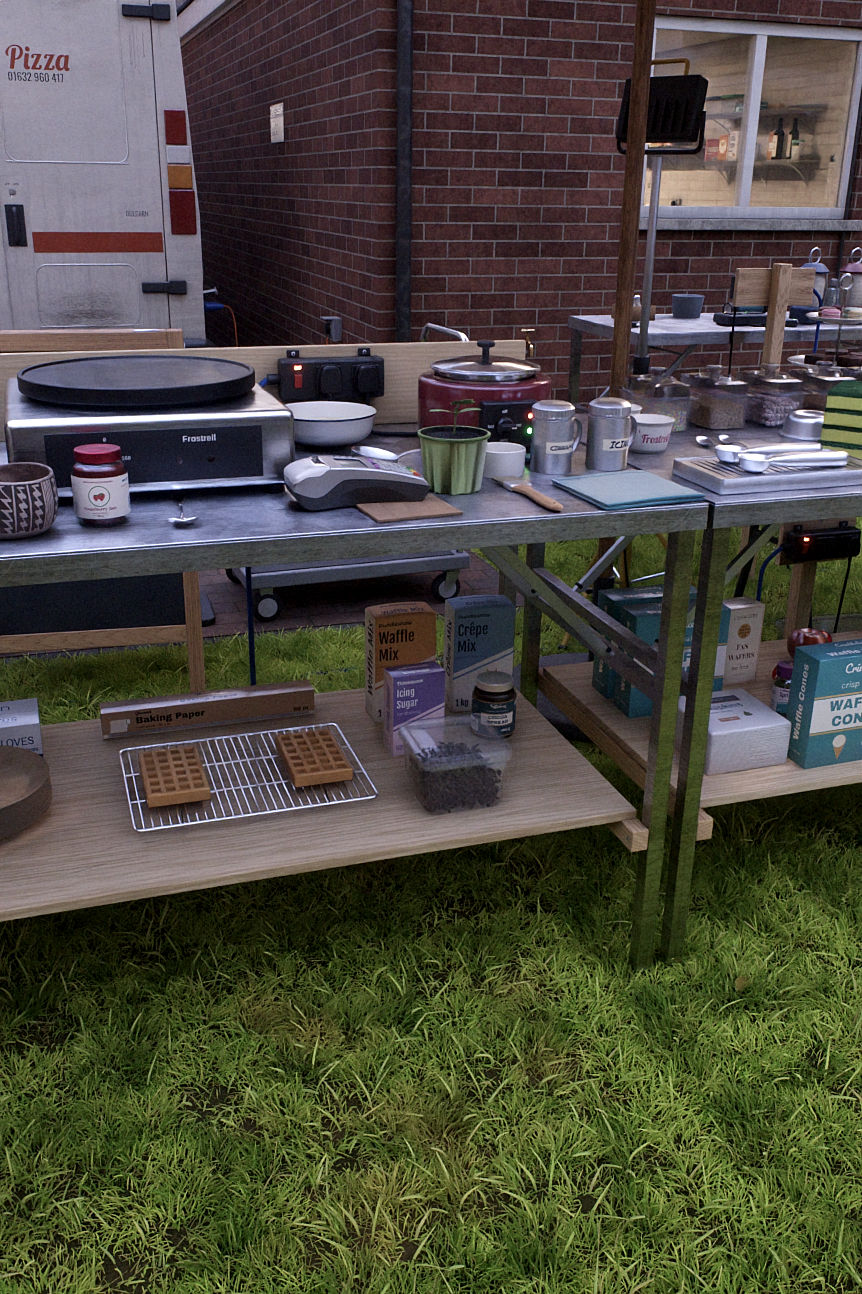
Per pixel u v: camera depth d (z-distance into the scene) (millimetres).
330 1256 1481
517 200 5286
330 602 3859
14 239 5956
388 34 4871
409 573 3756
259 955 2059
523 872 2353
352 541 1572
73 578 1472
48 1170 1630
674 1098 1776
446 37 4947
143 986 1981
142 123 5955
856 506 1814
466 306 5386
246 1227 1516
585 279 5520
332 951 2104
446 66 4988
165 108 5965
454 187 5178
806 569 3030
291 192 6646
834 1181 1604
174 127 5997
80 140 5895
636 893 1999
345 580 4076
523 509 1678
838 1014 1950
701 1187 1619
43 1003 1920
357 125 5271
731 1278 1458
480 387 1959
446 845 1858
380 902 2237
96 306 6193
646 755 2141
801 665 2071
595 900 2234
